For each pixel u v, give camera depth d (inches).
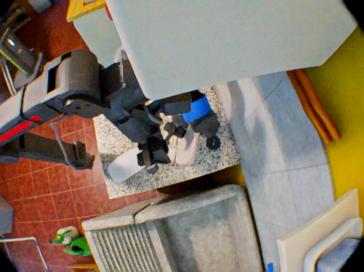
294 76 8.30
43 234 53.31
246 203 24.25
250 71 6.22
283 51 5.22
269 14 3.42
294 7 3.14
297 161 11.57
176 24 3.37
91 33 40.37
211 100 26.61
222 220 36.78
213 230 36.32
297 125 10.74
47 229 53.95
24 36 80.08
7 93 69.54
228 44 4.43
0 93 70.19
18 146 11.27
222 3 3.00
